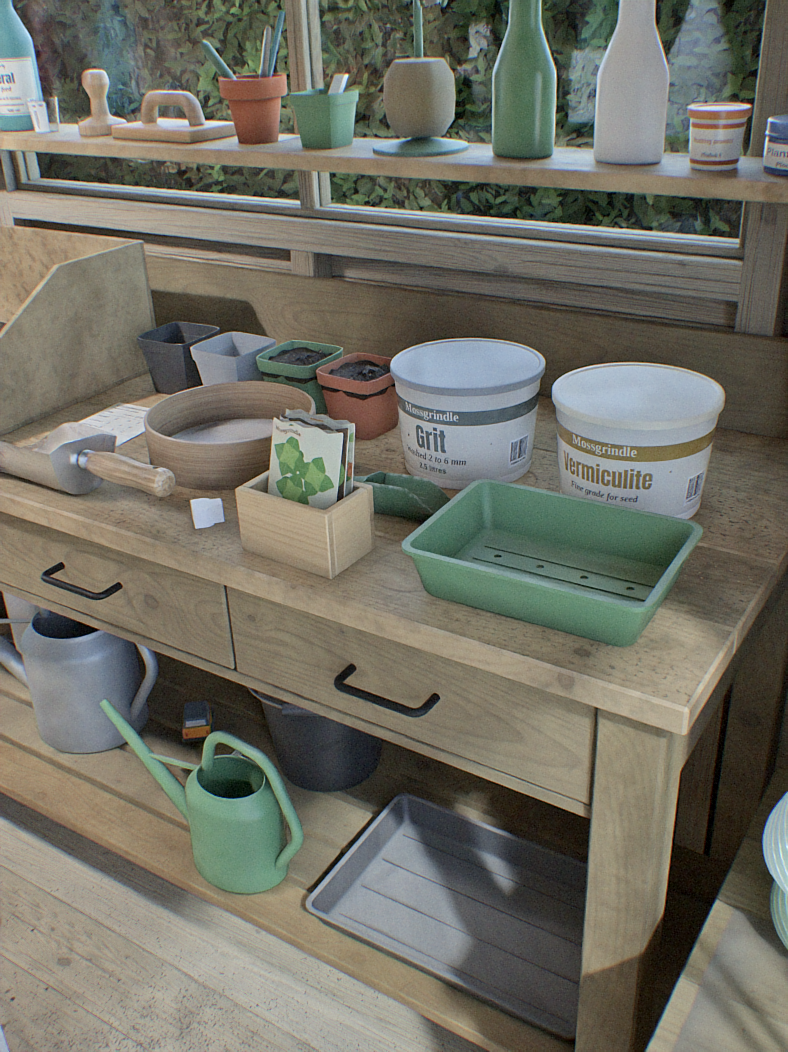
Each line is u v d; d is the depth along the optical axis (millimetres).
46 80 2451
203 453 1170
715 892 1447
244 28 2086
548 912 1423
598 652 879
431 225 1445
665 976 1329
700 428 1023
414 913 1430
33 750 1780
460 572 923
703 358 1271
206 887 1489
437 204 2023
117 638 1721
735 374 1257
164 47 2226
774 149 1047
